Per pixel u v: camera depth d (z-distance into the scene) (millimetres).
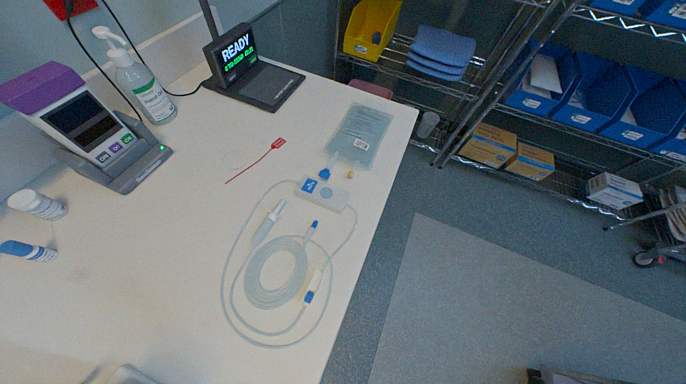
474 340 1134
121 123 372
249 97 531
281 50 931
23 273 321
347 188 440
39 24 344
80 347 286
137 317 307
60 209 360
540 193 1646
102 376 274
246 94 533
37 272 324
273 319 319
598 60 1165
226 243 367
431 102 1762
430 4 1304
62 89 293
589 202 1642
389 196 1523
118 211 379
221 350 296
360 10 1292
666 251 1279
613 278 1362
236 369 288
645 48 1113
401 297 1207
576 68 1108
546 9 845
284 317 321
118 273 332
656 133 1024
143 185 407
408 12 1374
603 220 1572
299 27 986
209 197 406
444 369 1063
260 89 546
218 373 284
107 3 403
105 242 352
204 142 468
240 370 288
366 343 1089
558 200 1627
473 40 1264
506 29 1241
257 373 287
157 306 315
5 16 314
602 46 1165
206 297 326
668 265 1438
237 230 379
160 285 328
